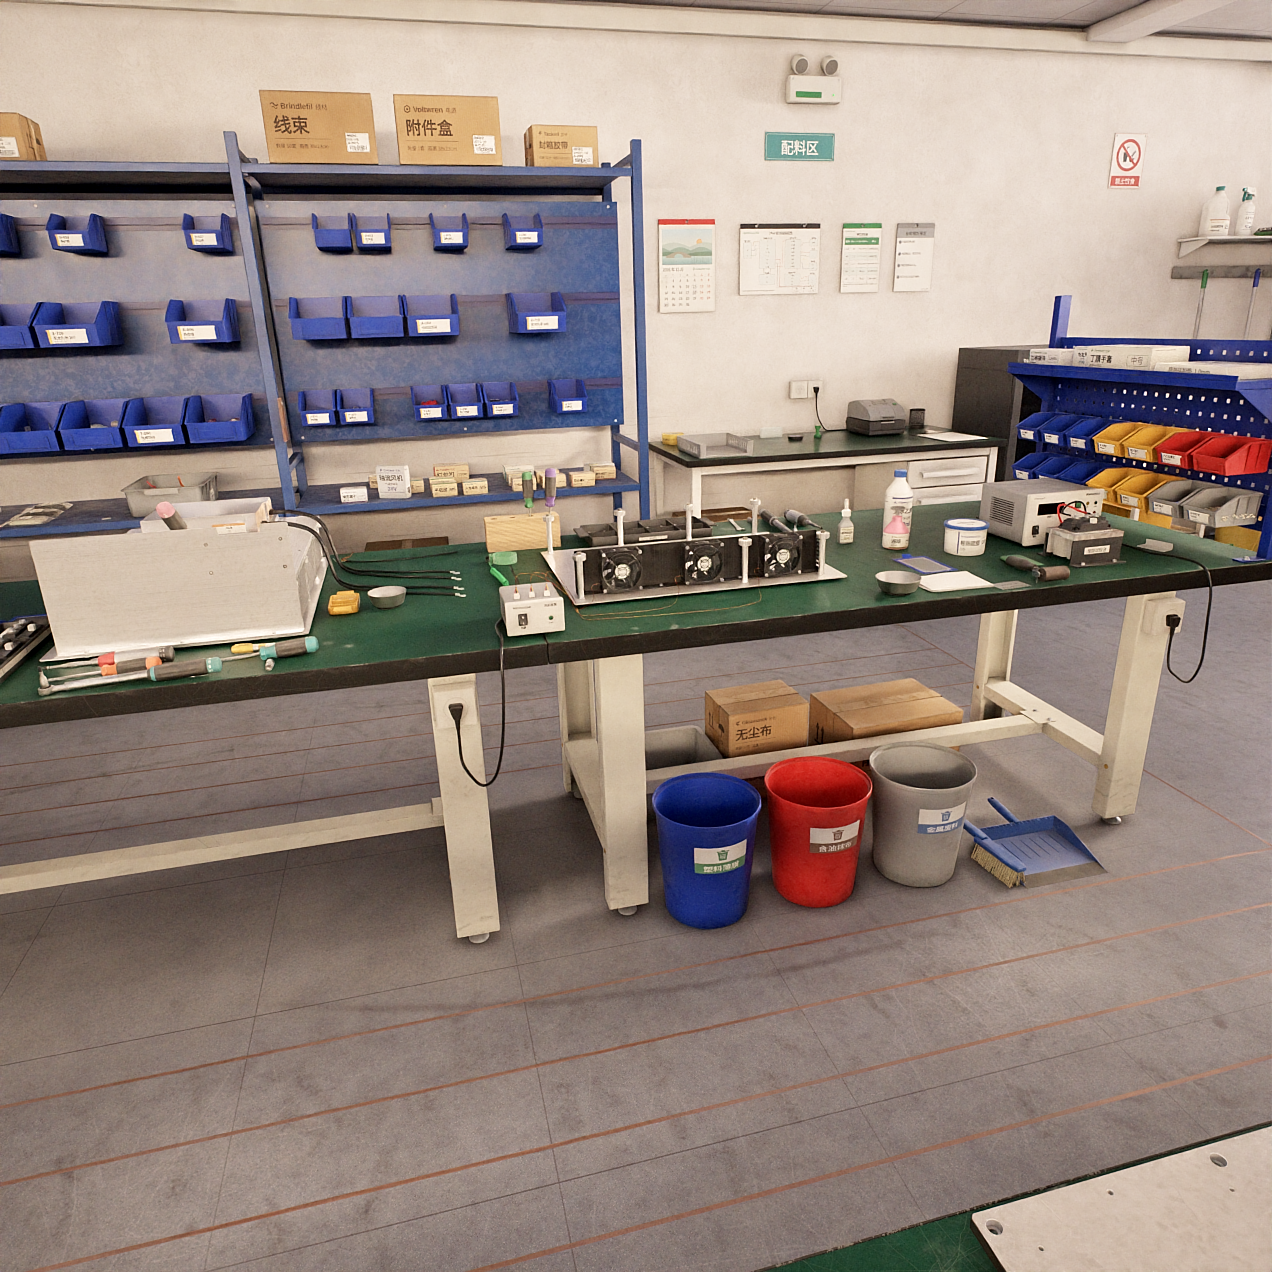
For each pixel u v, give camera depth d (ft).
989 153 14.675
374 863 7.975
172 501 11.542
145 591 5.592
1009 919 7.009
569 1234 4.688
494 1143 5.220
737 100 13.439
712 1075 5.646
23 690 5.118
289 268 11.635
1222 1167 2.159
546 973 6.570
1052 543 7.199
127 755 10.149
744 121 13.560
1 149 9.876
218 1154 5.200
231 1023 6.180
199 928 7.173
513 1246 4.635
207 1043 6.013
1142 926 6.888
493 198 13.034
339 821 7.425
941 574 6.781
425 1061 5.815
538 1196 4.896
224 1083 5.689
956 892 7.352
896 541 7.569
